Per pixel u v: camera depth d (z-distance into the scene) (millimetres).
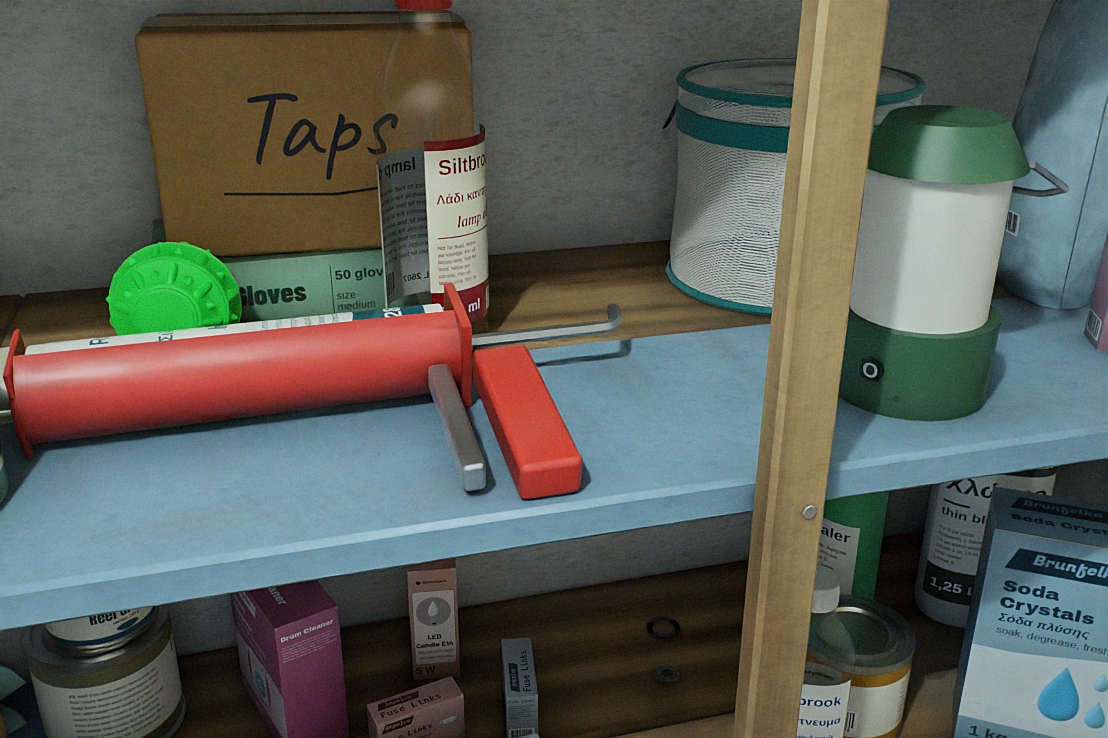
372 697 888
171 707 843
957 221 561
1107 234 687
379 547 500
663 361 675
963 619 962
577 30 816
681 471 549
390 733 806
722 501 544
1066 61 710
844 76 446
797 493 529
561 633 962
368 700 884
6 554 482
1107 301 679
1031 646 787
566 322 733
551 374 656
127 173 770
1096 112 697
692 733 852
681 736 849
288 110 670
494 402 557
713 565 1058
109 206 775
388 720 801
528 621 978
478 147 639
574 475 520
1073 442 593
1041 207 742
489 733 851
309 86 667
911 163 555
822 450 523
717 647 946
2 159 745
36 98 735
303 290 713
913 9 884
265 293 706
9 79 727
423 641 891
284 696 788
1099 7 684
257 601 792
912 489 1096
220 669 919
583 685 901
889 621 842
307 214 699
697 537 1045
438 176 628
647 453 567
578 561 1018
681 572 1047
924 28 893
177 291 619
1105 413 611
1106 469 971
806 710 731
